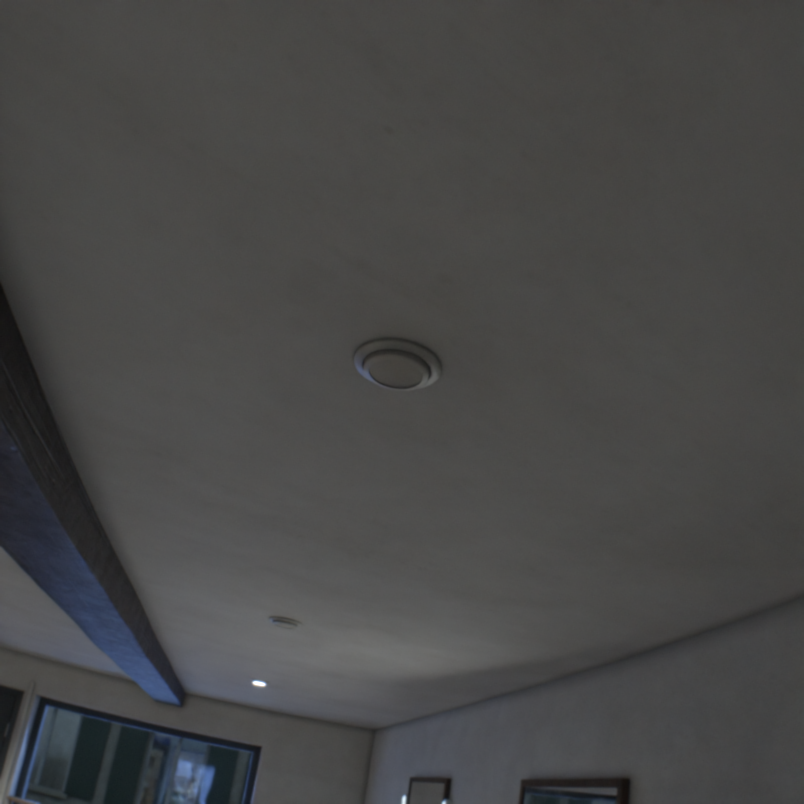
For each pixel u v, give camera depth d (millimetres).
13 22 461
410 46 453
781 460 854
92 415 1022
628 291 633
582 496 1022
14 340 831
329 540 1347
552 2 411
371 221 605
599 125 486
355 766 4866
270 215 614
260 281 697
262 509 1254
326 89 492
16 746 4375
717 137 475
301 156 551
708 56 423
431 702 3208
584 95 466
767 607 1380
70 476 1199
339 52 464
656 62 434
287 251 653
